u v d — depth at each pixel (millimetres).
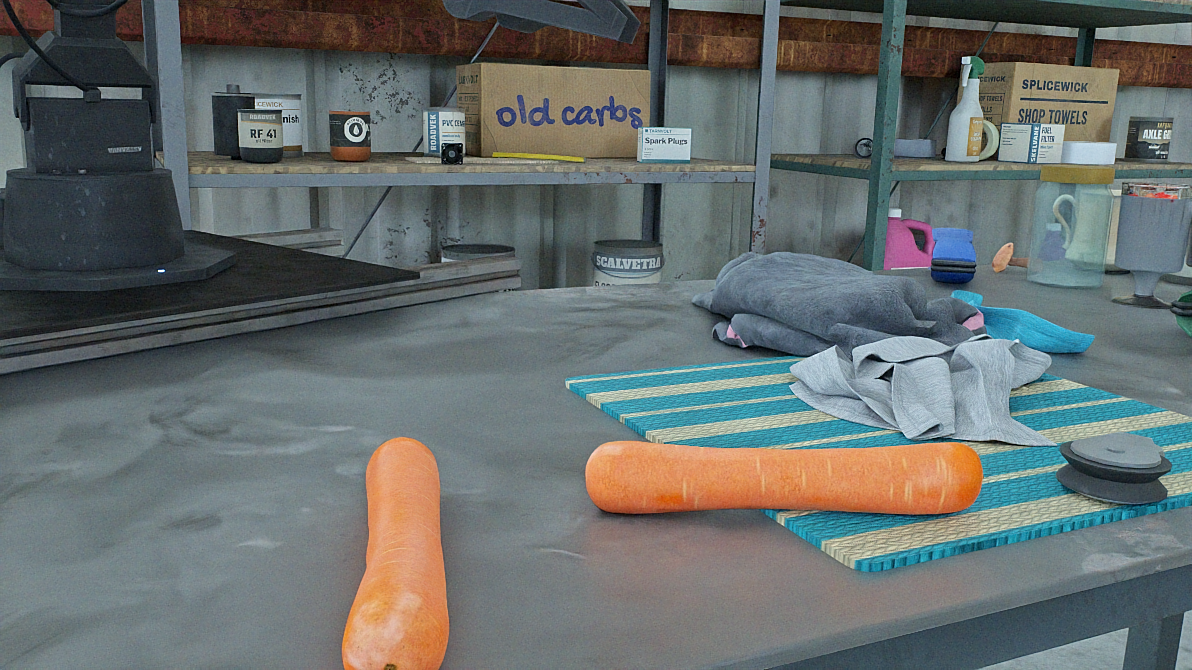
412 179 1898
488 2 449
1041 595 418
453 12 454
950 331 770
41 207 800
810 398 655
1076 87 2922
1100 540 463
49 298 745
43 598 384
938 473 460
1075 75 2913
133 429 578
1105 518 481
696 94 2932
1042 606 490
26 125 812
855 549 436
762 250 2255
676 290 1053
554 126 2280
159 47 1672
